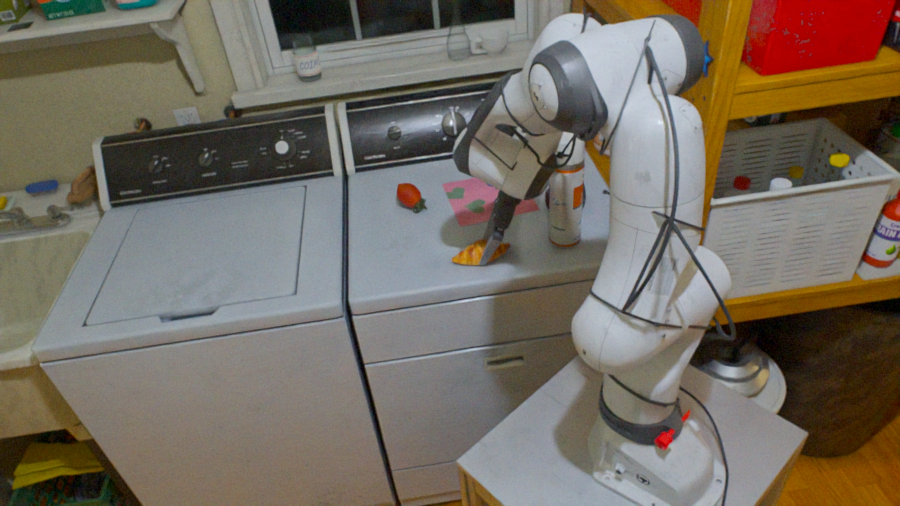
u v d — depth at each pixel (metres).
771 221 1.383
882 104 1.789
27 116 1.886
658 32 0.732
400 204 1.644
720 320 1.397
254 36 1.849
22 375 1.482
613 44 0.715
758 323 1.874
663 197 0.717
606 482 1.023
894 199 1.331
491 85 1.806
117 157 1.763
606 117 0.721
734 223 1.246
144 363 1.411
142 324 1.376
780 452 1.042
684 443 0.969
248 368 1.458
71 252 1.843
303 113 1.785
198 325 1.361
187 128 1.783
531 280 1.386
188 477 1.685
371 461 1.733
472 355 1.516
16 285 1.887
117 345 1.367
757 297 1.372
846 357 1.643
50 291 1.913
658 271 0.768
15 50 1.749
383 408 1.600
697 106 1.108
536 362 1.558
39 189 1.967
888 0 0.999
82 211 1.884
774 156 1.444
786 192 1.202
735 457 1.043
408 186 1.588
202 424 1.560
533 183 1.105
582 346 0.821
